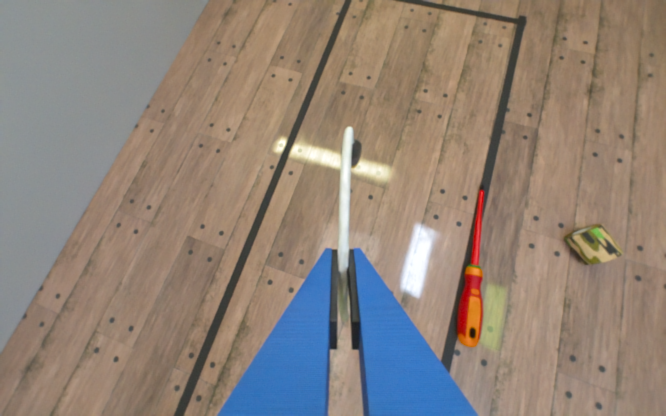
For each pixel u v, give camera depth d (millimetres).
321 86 587
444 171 514
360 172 526
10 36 377
